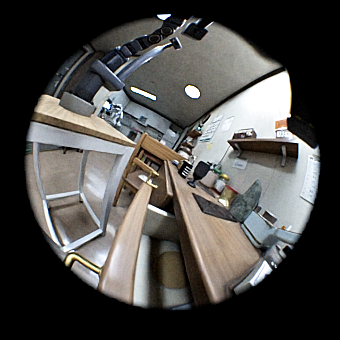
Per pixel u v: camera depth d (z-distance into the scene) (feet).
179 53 1.651
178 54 1.735
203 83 3.259
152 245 0.355
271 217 0.285
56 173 0.952
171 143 11.957
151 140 1.973
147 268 0.179
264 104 0.888
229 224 0.336
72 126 0.216
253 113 1.306
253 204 0.424
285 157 0.407
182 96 5.647
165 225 0.398
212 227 0.253
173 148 11.906
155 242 0.389
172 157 1.956
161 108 10.234
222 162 1.928
